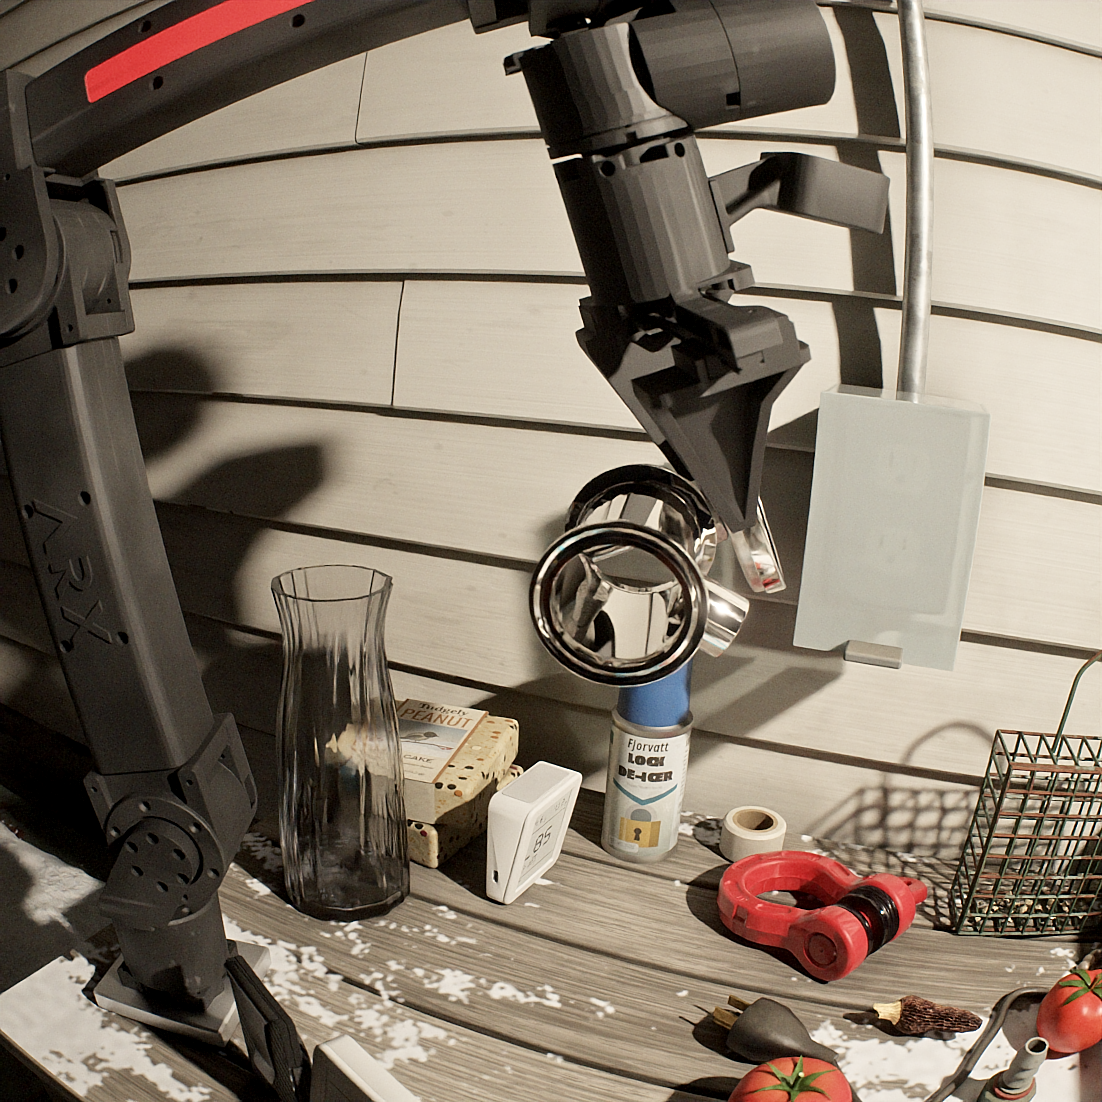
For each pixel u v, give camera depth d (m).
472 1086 0.395
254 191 0.727
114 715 0.368
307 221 0.708
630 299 0.340
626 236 0.327
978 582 0.563
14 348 0.329
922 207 0.496
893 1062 0.397
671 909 0.549
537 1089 0.395
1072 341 0.509
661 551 0.317
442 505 0.714
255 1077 0.383
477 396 0.679
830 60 0.298
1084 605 0.533
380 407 0.728
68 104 0.300
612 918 0.540
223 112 0.721
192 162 0.740
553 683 0.708
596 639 0.353
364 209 0.686
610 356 0.409
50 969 0.427
